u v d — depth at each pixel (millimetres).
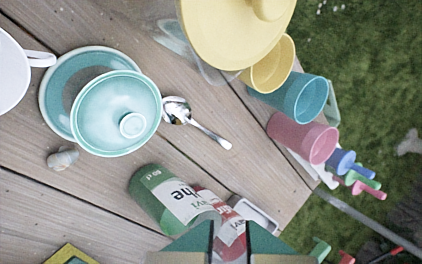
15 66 314
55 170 416
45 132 389
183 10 213
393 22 2321
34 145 388
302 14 1737
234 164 630
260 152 665
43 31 347
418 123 3366
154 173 474
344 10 1937
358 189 763
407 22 2359
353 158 678
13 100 304
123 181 486
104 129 340
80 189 449
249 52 259
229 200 657
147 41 418
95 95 329
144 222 548
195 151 551
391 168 3520
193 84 490
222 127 567
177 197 432
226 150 599
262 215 767
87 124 335
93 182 456
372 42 2238
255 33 254
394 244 3938
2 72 331
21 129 373
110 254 532
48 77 355
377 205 3686
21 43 340
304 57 1903
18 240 428
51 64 309
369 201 3526
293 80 494
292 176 784
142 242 565
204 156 570
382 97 2678
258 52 265
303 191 850
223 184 638
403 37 2459
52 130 393
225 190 647
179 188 448
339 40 2005
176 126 503
